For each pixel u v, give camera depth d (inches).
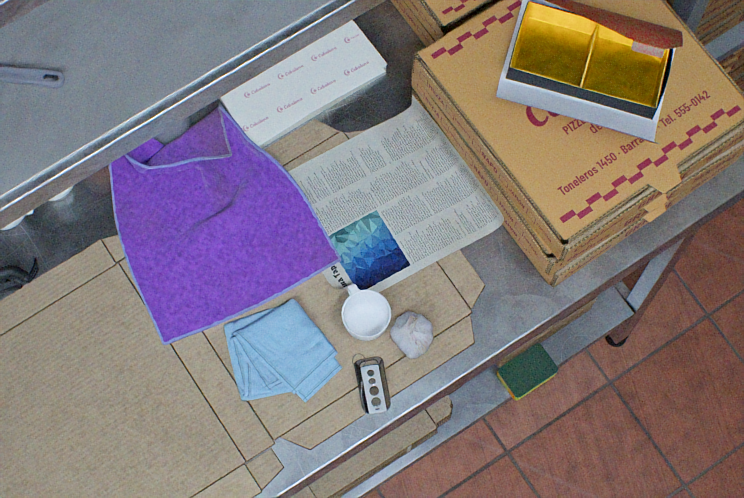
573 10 71.03
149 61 57.82
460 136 74.02
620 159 71.29
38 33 58.24
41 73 57.14
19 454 72.36
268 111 77.54
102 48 58.01
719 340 111.27
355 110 78.68
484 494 107.37
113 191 76.99
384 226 76.36
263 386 72.84
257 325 73.55
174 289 75.10
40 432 72.73
